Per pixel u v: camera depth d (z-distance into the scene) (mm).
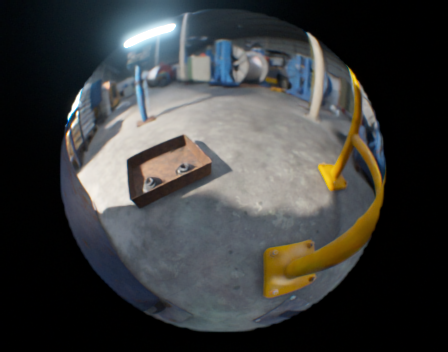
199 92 2467
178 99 2060
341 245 117
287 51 5743
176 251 406
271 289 261
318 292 156
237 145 901
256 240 447
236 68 3352
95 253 105
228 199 591
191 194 608
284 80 4044
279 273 308
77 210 144
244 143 922
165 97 2411
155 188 517
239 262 383
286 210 537
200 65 3616
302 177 685
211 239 454
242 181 668
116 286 60
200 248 424
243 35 6755
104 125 1707
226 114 1349
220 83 3028
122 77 11155
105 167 744
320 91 1184
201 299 258
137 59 654
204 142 928
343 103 2590
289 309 143
